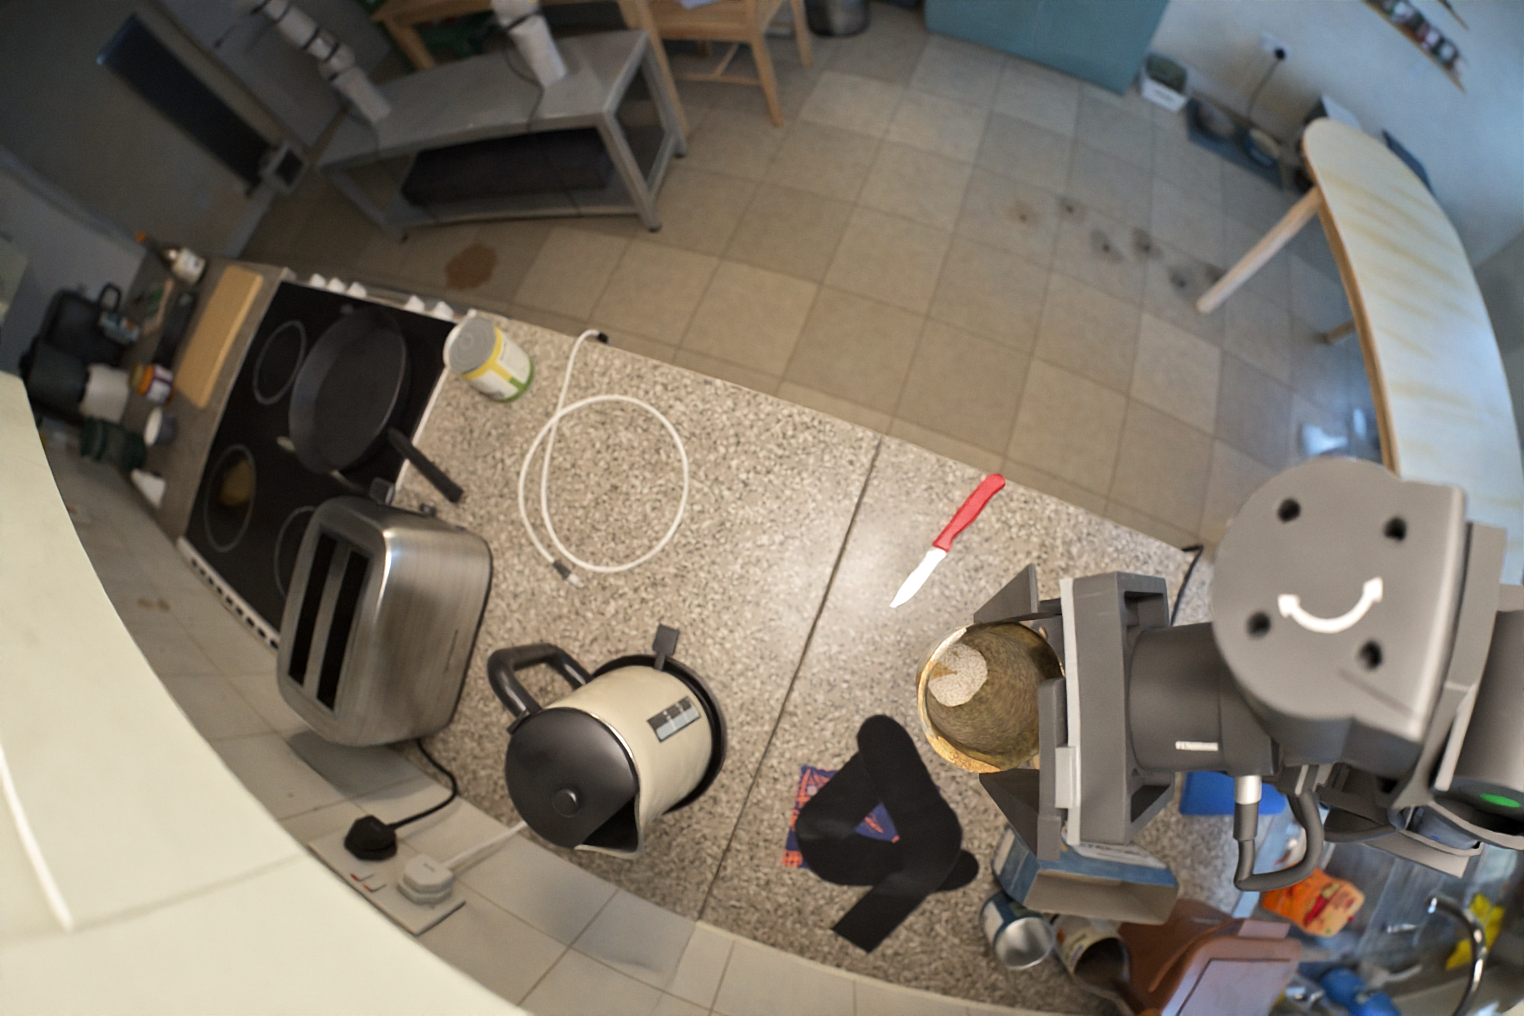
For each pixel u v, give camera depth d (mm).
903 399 1590
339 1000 53
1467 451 701
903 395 1591
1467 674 69
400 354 731
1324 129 860
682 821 602
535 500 677
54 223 544
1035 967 533
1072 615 196
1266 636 96
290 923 62
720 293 1691
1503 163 727
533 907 482
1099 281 1603
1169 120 1699
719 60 1887
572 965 419
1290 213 1014
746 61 1873
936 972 545
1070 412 1544
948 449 1557
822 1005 481
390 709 508
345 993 56
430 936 362
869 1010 488
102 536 543
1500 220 954
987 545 624
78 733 53
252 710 508
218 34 1141
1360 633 78
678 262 1723
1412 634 67
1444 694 72
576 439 685
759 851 590
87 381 700
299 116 1922
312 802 437
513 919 447
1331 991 409
